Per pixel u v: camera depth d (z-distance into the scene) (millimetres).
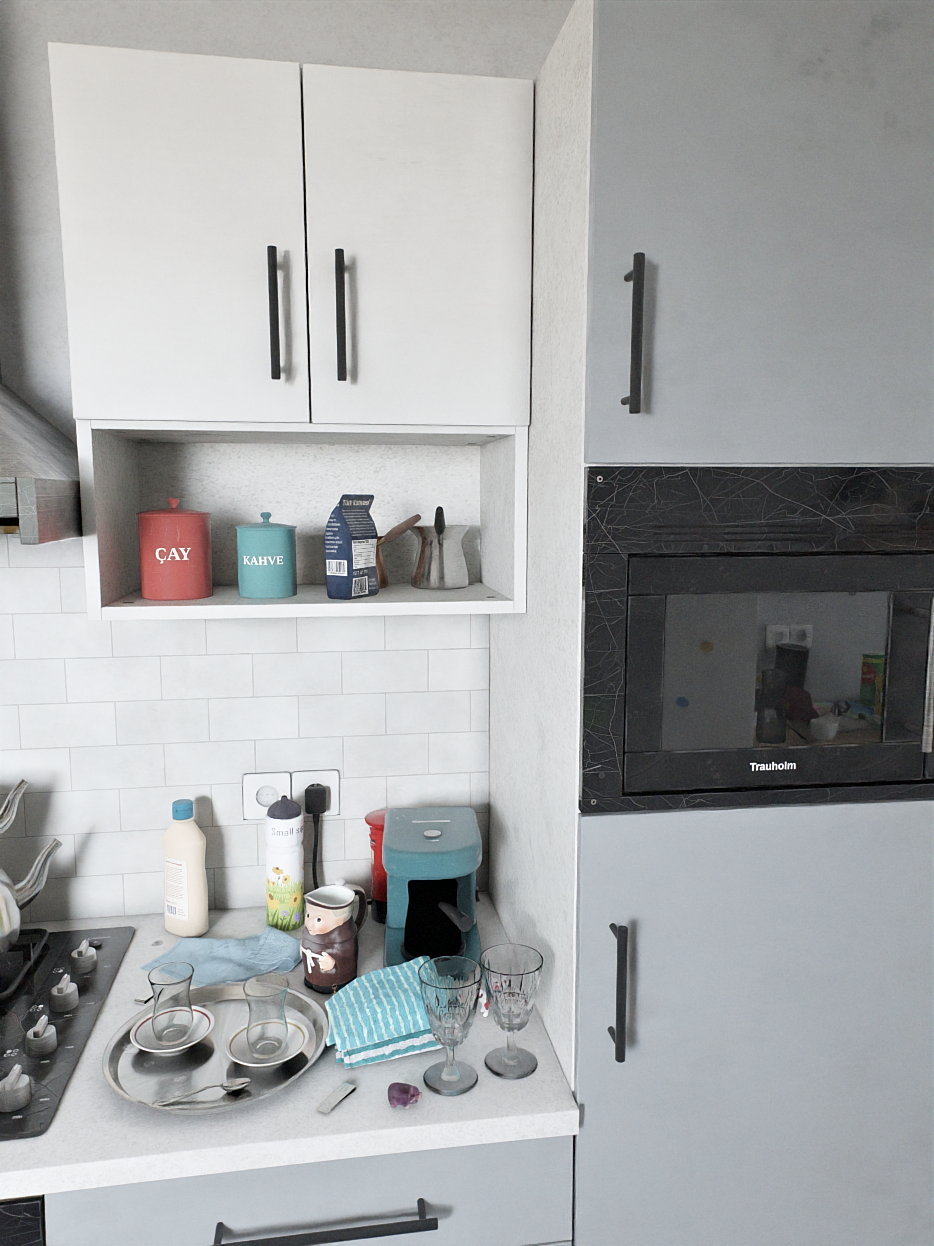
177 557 1316
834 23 995
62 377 1487
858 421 1058
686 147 989
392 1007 1203
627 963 1105
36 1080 1154
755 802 1103
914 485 1080
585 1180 1135
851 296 1038
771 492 1055
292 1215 1084
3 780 1549
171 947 1495
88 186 1156
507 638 1481
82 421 1208
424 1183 1104
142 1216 1057
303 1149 1056
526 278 1248
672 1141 1145
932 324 1056
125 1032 1236
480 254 1235
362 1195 1094
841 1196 1191
